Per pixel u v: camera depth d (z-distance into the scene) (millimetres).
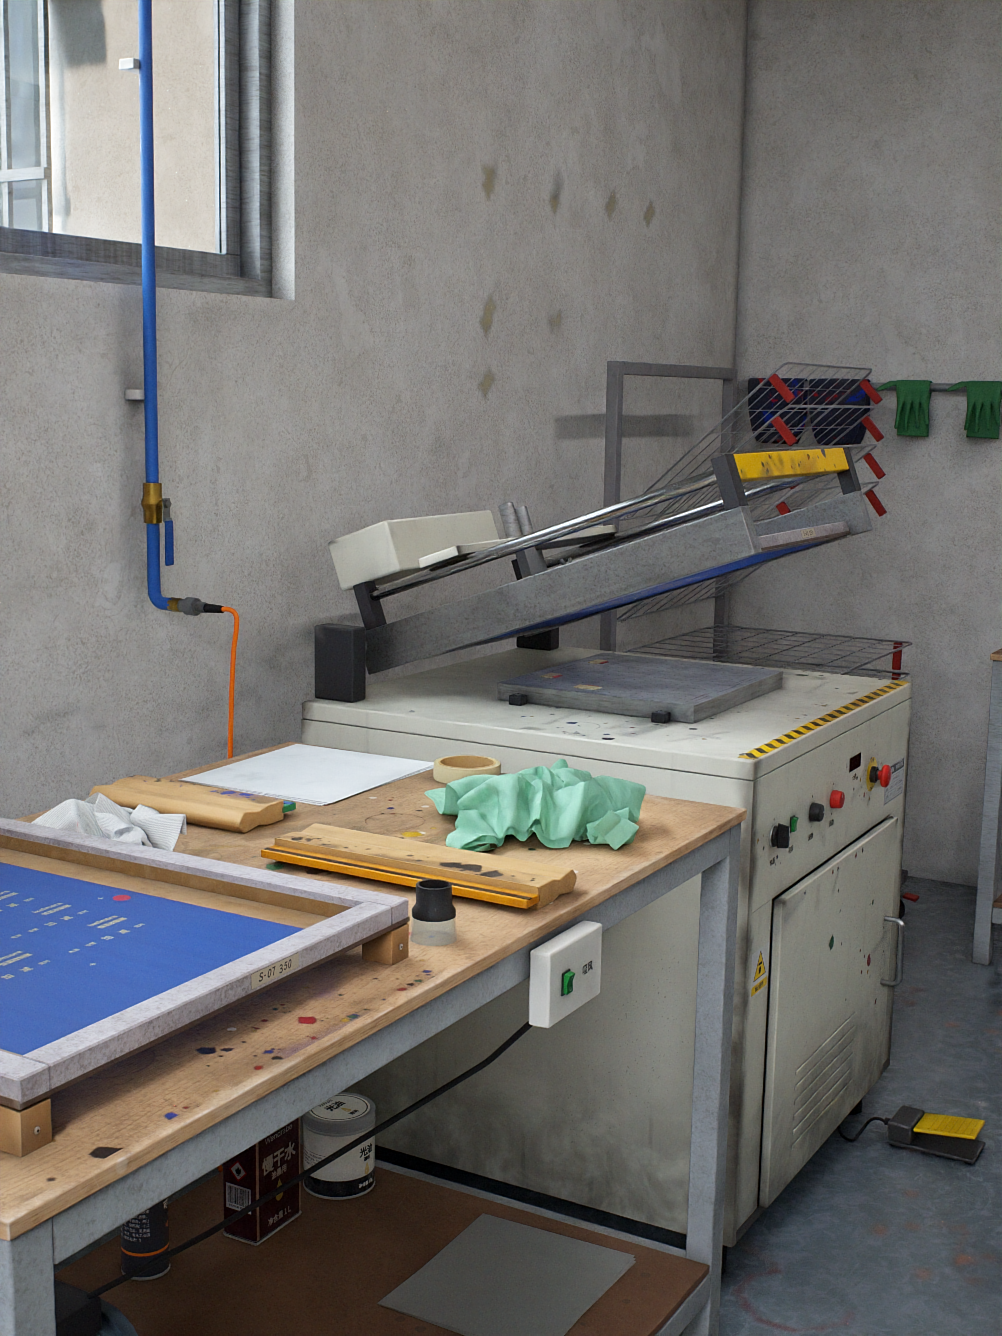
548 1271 2207
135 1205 1171
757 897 2379
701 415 4535
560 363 3793
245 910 1592
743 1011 2375
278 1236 2293
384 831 2022
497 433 3574
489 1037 2608
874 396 4067
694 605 4622
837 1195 2769
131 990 1375
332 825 2047
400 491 3264
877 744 2834
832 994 2695
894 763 2936
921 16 4314
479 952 1588
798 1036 2560
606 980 2484
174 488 2682
